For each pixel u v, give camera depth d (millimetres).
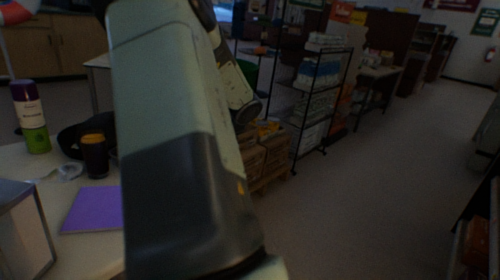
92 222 650
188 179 163
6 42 3093
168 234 156
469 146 3611
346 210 2029
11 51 3155
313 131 2398
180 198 161
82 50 3701
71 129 987
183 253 143
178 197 161
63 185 768
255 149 1851
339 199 2141
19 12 1877
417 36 5697
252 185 1920
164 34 200
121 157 182
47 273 535
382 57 3908
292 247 1637
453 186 2580
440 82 8218
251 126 1900
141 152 178
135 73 197
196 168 164
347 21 2915
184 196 161
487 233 1576
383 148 3160
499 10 7734
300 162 2590
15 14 1865
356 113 3462
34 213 482
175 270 142
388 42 4307
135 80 196
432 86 7391
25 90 791
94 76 1463
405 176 2627
